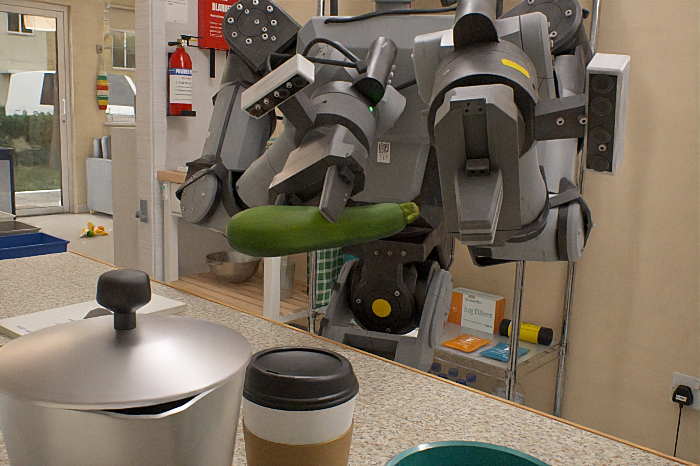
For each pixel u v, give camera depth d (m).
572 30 0.852
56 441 0.213
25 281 0.926
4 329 0.713
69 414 0.209
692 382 1.798
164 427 0.210
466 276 2.253
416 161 0.934
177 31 2.624
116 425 0.207
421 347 0.984
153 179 2.633
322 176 0.704
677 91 1.756
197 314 0.810
